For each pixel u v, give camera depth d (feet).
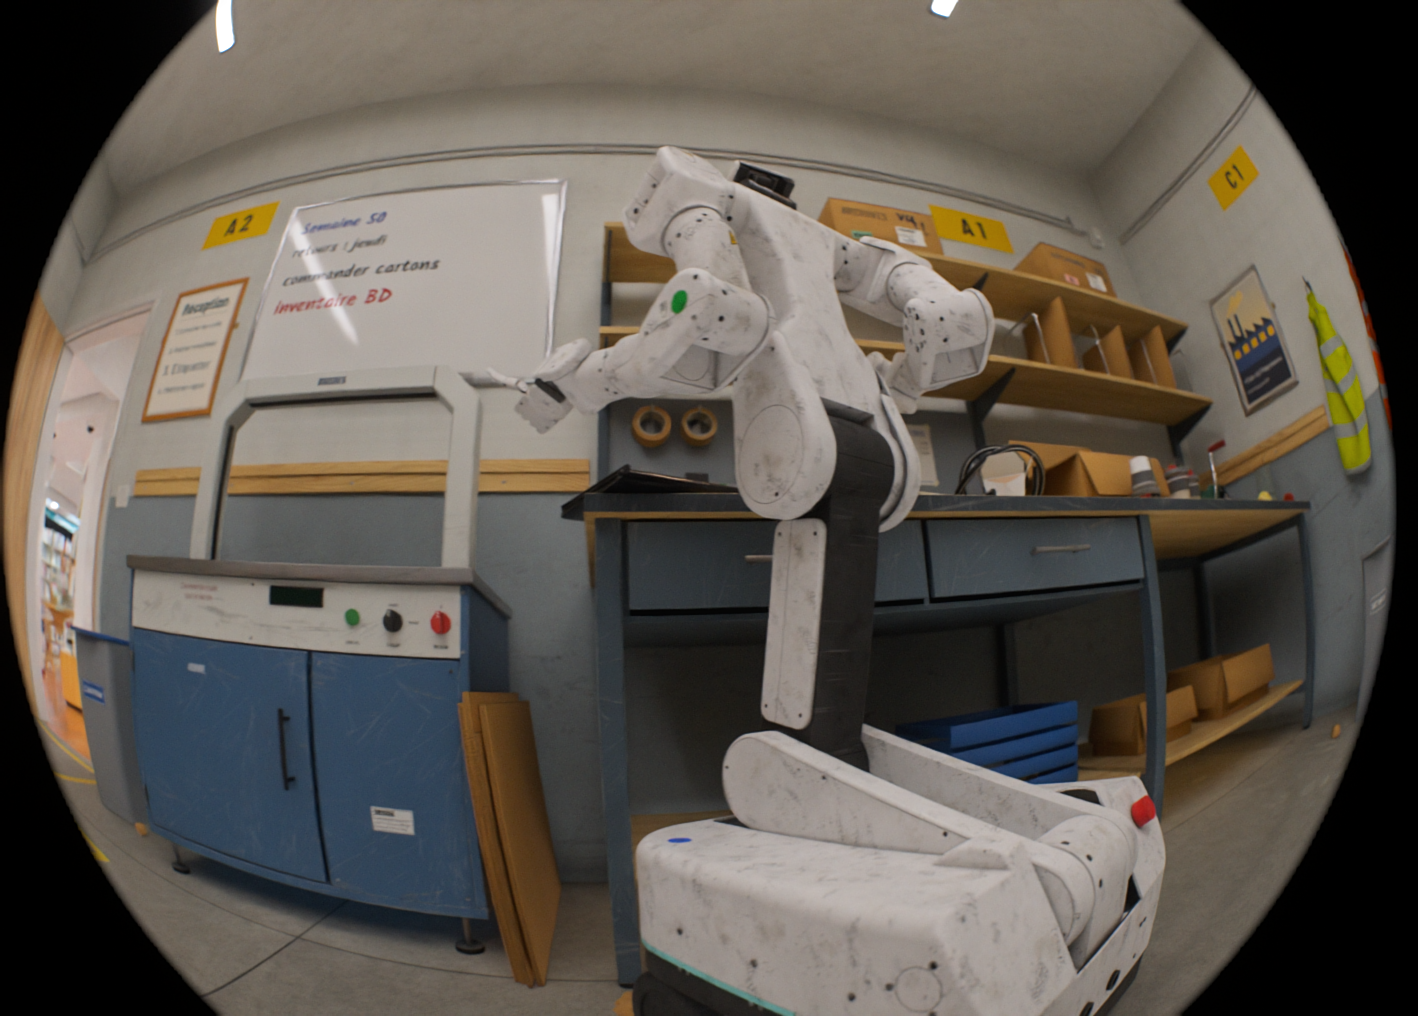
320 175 6.892
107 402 10.081
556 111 7.757
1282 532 5.761
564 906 4.526
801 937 1.525
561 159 7.485
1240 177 5.298
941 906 1.289
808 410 2.575
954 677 6.361
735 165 3.482
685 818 5.249
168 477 5.518
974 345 3.036
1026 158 9.174
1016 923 1.279
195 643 3.412
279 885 3.628
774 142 8.100
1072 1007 1.153
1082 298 6.913
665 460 6.430
